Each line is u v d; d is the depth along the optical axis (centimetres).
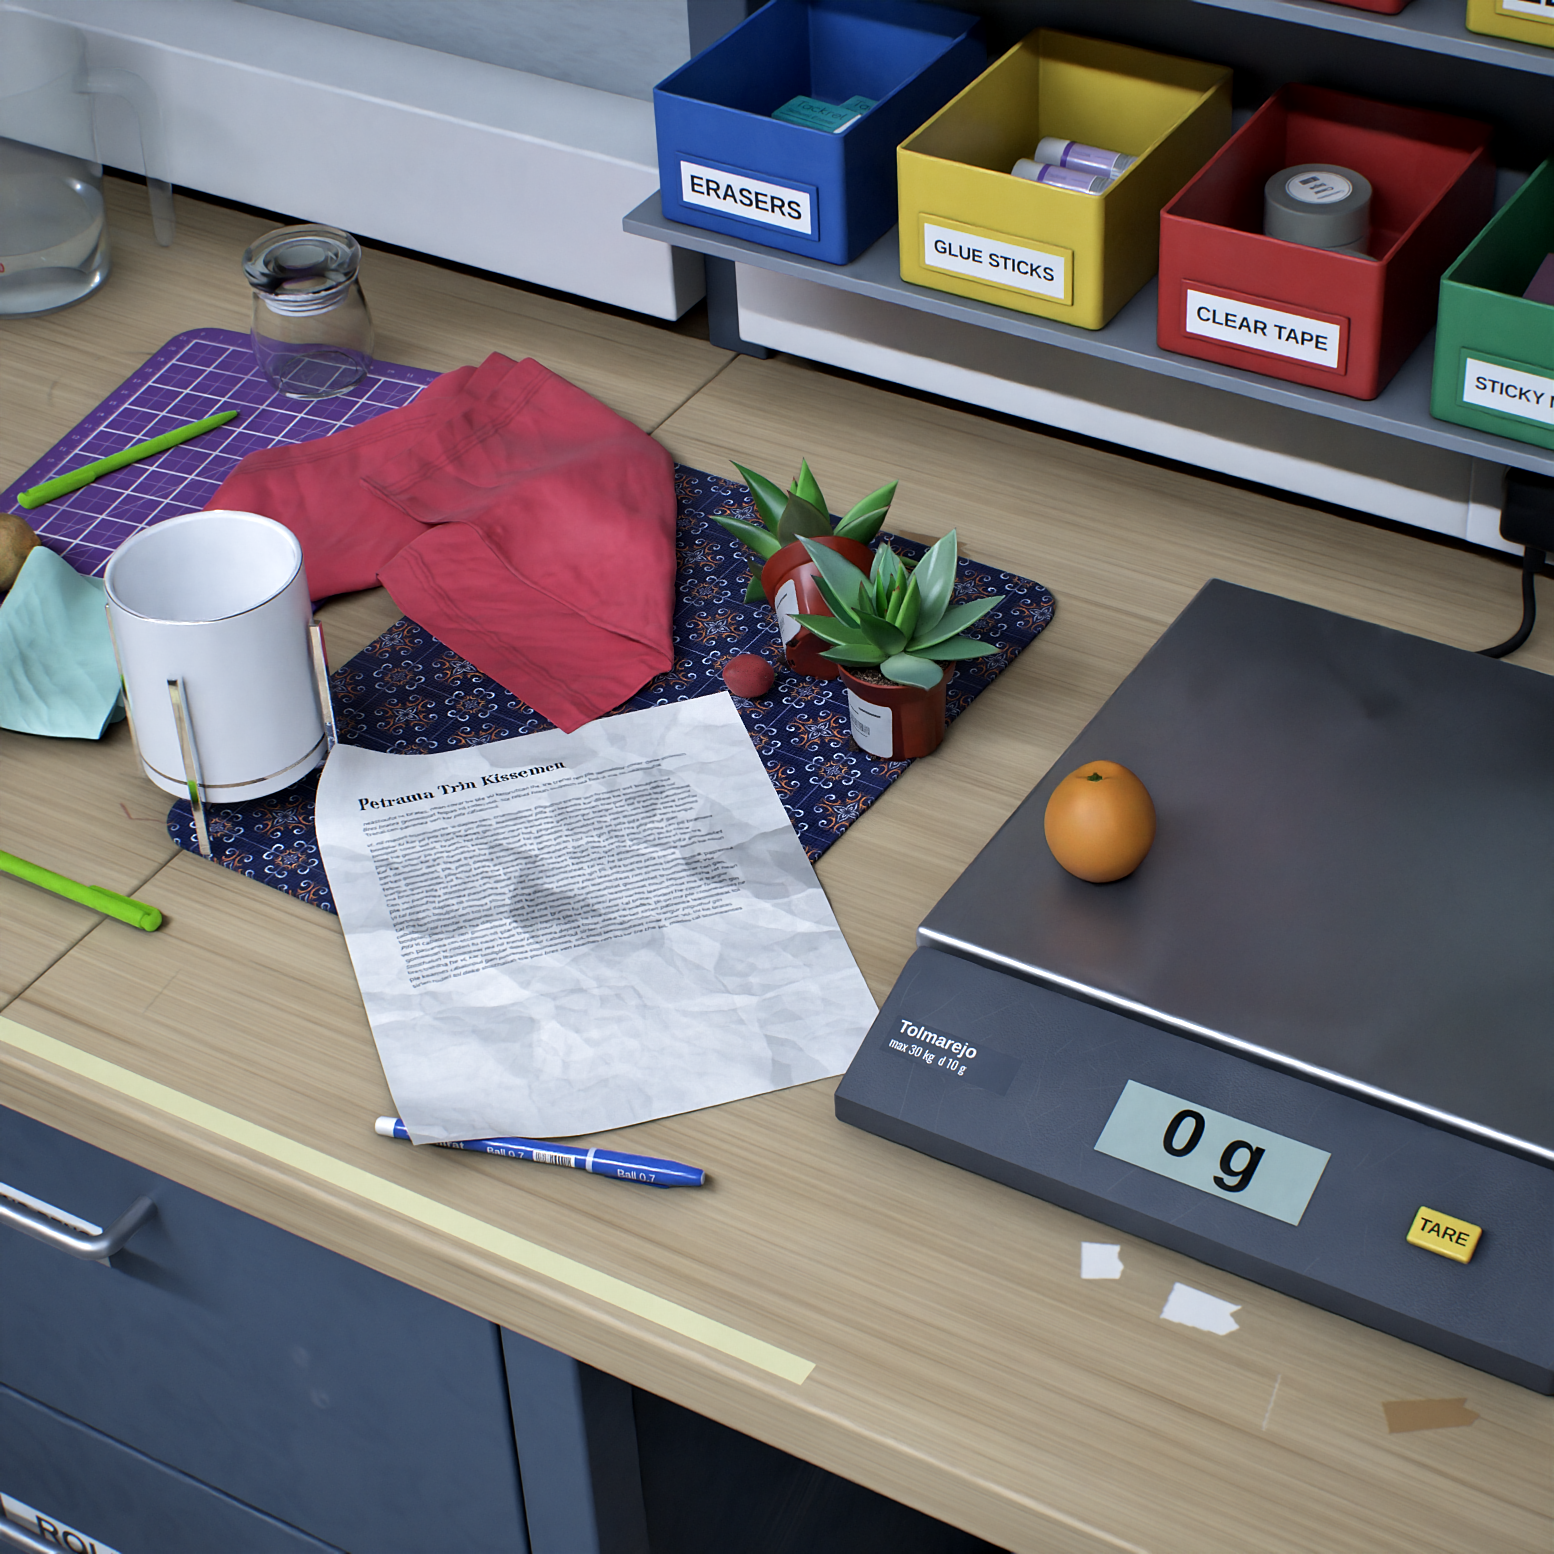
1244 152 159.7
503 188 188.8
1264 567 171.4
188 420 186.8
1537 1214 128.6
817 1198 136.9
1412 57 160.0
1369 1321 128.9
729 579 172.1
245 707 151.8
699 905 151.4
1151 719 153.3
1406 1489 123.6
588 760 160.3
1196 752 151.2
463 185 190.4
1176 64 165.4
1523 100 158.2
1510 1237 128.4
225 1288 152.7
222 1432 160.5
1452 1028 136.0
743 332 185.2
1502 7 137.7
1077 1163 134.3
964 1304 131.9
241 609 158.7
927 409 184.9
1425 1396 127.2
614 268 187.7
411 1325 145.9
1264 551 172.6
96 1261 157.8
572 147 184.6
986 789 157.8
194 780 153.1
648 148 184.0
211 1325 155.3
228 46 196.6
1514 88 158.1
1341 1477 124.2
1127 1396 127.8
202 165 201.0
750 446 182.7
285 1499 160.8
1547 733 151.3
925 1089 137.7
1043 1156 134.8
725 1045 144.3
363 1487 156.1
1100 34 168.7
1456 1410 126.5
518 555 172.3
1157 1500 123.7
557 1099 142.0
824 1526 183.0
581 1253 135.0
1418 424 150.9
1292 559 171.9
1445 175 160.8
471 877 153.6
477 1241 135.7
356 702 165.0
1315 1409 126.9
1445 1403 126.8
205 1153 141.2
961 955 141.8
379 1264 138.8
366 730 163.1
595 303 195.8
